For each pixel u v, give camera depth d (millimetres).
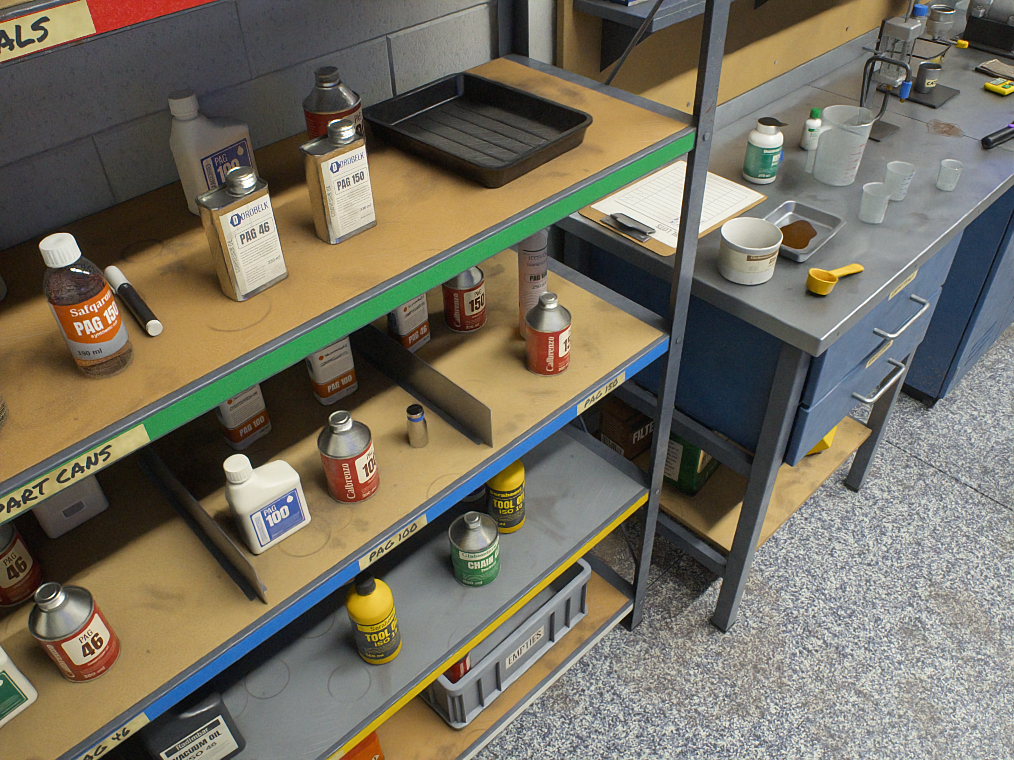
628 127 1120
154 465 1122
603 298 1440
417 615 1410
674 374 1430
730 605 1848
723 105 1843
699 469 1883
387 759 1602
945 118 1909
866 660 1857
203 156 919
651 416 1748
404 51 1221
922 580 2011
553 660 1755
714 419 1655
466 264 923
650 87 1631
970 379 2557
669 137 1099
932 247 1508
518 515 1512
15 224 951
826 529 2140
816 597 1987
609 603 1856
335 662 1347
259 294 849
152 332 795
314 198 889
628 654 1891
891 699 1784
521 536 1531
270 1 1040
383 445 1185
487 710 1674
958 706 1764
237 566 1009
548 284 1472
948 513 2164
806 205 1564
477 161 980
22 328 818
